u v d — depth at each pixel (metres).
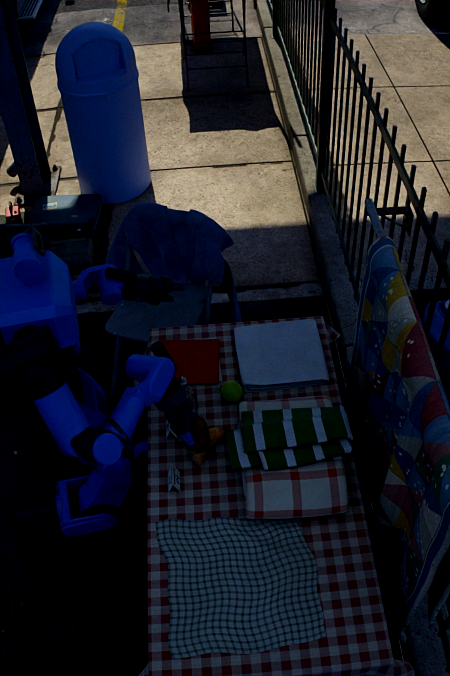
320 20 3.511
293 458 1.927
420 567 1.674
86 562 2.441
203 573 1.823
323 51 3.375
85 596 2.522
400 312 1.786
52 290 1.668
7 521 2.744
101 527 2.432
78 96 3.662
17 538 2.690
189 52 5.675
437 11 5.854
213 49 5.702
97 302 3.612
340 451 1.928
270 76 5.320
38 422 3.088
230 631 1.709
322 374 2.255
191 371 2.302
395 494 1.862
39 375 1.540
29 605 2.494
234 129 4.764
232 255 3.839
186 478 2.031
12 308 1.624
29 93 4.003
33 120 4.140
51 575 2.441
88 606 2.494
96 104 3.697
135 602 2.505
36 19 6.402
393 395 1.913
